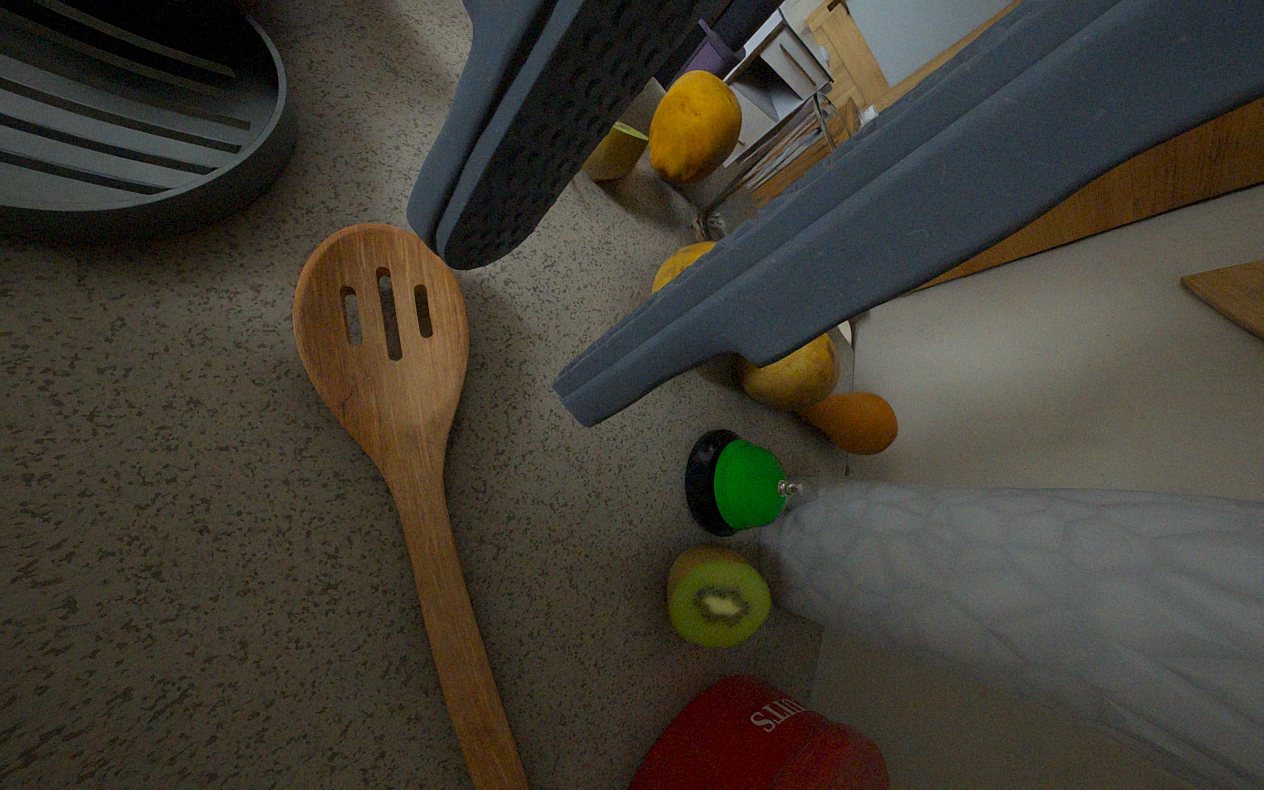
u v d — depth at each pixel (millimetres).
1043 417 527
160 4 94
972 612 121
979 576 123
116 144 82
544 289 171
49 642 61
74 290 74
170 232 87
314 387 107
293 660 86
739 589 151
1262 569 77
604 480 166
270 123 97
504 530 134
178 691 69
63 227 69
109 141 81
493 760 100
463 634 106
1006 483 518
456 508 125
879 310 1037
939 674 424
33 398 66
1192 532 86
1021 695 109
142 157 85
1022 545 117
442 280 126
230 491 88
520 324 159
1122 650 84
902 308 967
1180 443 366
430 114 155
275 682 81
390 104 144
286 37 121
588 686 136
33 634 60
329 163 124
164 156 88
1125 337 479
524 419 150
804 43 1062
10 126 71
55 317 71
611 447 173
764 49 1098
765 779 113
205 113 96
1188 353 406
